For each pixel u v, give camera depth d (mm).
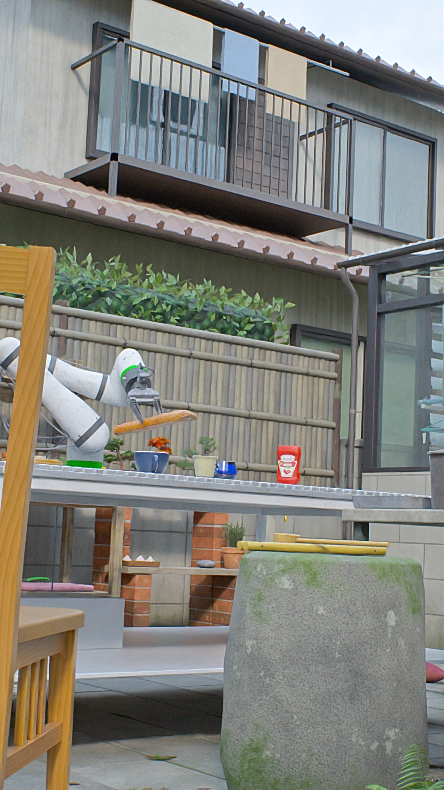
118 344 6541
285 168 12466
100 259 9444
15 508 1558
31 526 6127
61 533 6227
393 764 2511
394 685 2505
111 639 3689
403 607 2565
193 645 3917
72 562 6256
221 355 6976
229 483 3288
